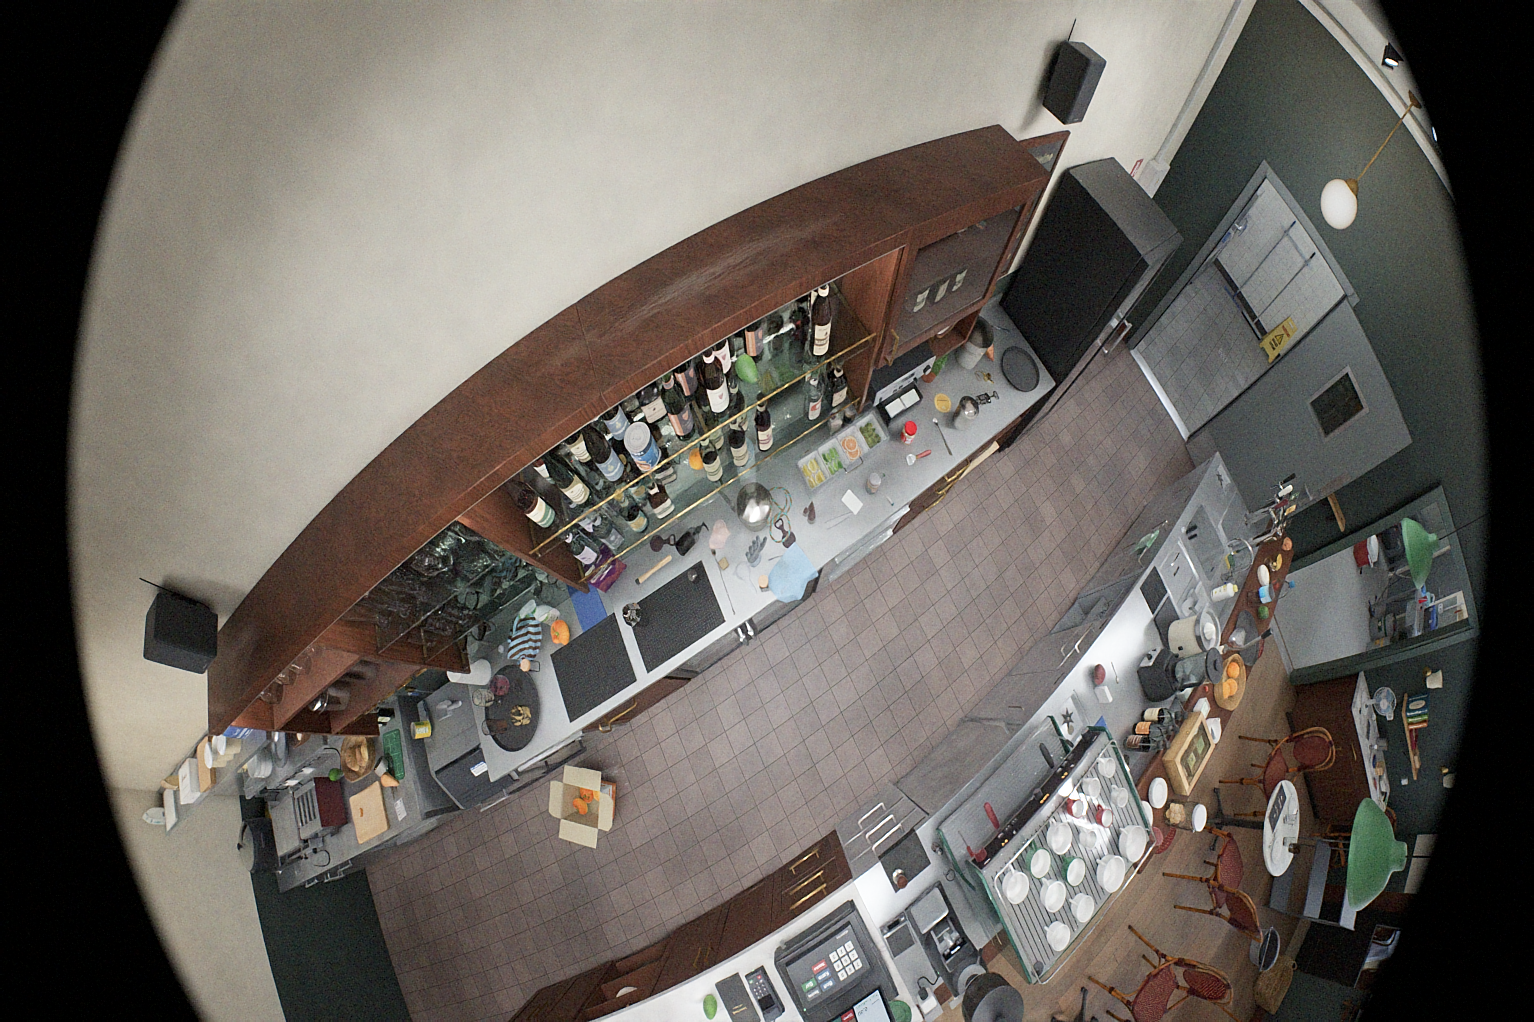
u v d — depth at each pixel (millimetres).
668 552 1980
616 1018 1274
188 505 437
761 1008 1278
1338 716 1543
